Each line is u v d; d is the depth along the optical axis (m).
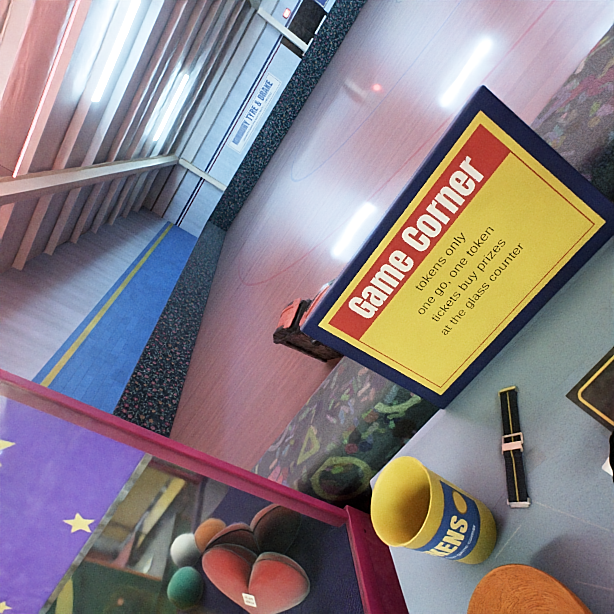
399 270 0.490
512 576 0.366
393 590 0.636
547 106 0.738
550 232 0.483
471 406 0.552
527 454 0.451
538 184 0.457
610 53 0.665
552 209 0.471
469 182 0.451
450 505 0.411
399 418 0.765
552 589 0.345
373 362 0.545
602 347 0.438
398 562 0.528
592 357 0.442
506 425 0.489
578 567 0.363
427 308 0.515
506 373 0.529
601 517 0.366
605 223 0.484
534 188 0.459
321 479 0.820
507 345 0.550
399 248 0.478
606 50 0.677
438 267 0.492
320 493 0.837
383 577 0.645
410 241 0.475
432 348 0.542
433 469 0.555
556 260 0.500
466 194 0.456
